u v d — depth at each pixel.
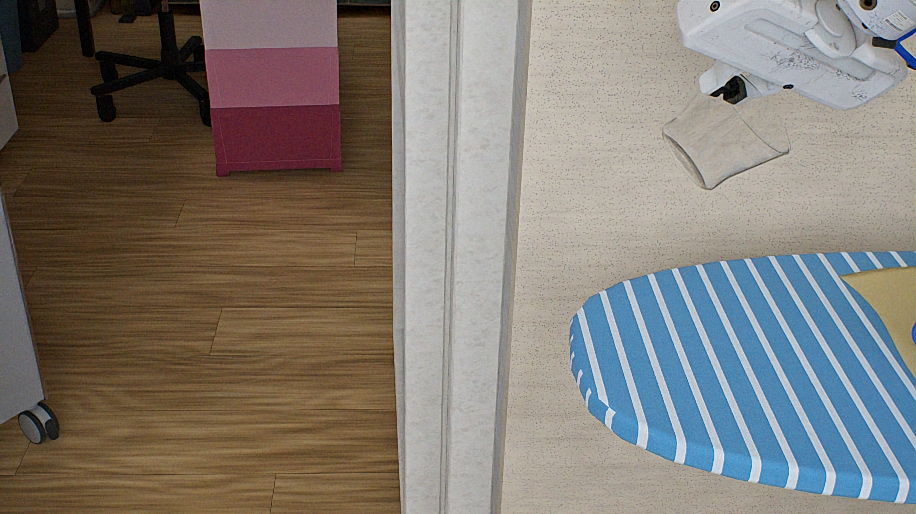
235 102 2.975
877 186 1.074
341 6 4.577
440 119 1.242
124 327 2.396
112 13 4.407
